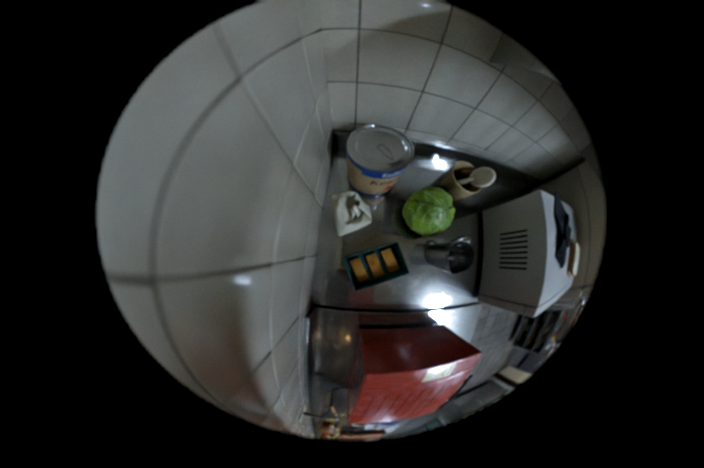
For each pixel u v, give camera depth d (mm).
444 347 238
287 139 179
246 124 98
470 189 421
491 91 194
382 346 277
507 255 320
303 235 308
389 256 432
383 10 67
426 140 456
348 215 457
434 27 85
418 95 287
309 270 377
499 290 310
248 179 121
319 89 242
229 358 67
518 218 299
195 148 59
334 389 308
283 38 74
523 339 685
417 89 269
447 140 431
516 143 322
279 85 120
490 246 402
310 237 365
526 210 270
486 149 414
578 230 185
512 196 503
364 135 350
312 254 399
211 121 63
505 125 277
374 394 153
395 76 244
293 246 255
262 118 116
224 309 87
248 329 112
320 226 470
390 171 322
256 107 104
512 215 323
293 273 260
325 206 483
